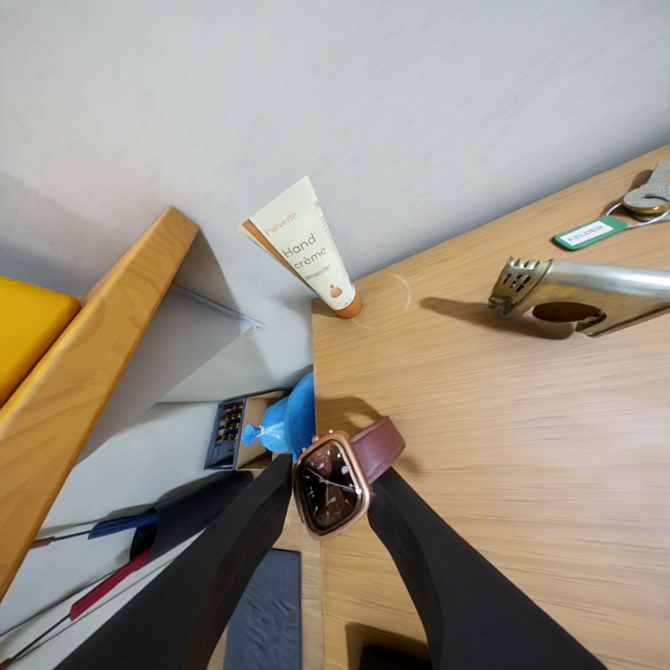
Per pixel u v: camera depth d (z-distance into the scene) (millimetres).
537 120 117
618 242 119
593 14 84
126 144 103
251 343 392
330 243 120
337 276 142
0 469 54
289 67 87
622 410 91
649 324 98
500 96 105
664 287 65
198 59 82
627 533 77
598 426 92
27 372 84
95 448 129
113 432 138
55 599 568
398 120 109
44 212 127
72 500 645
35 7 67
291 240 112
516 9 81
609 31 89
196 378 598
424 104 104
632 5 83
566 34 88
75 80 82
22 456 58
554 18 84
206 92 90
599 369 100
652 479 79
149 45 77
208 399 1084
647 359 93
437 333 150
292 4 73
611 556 76
